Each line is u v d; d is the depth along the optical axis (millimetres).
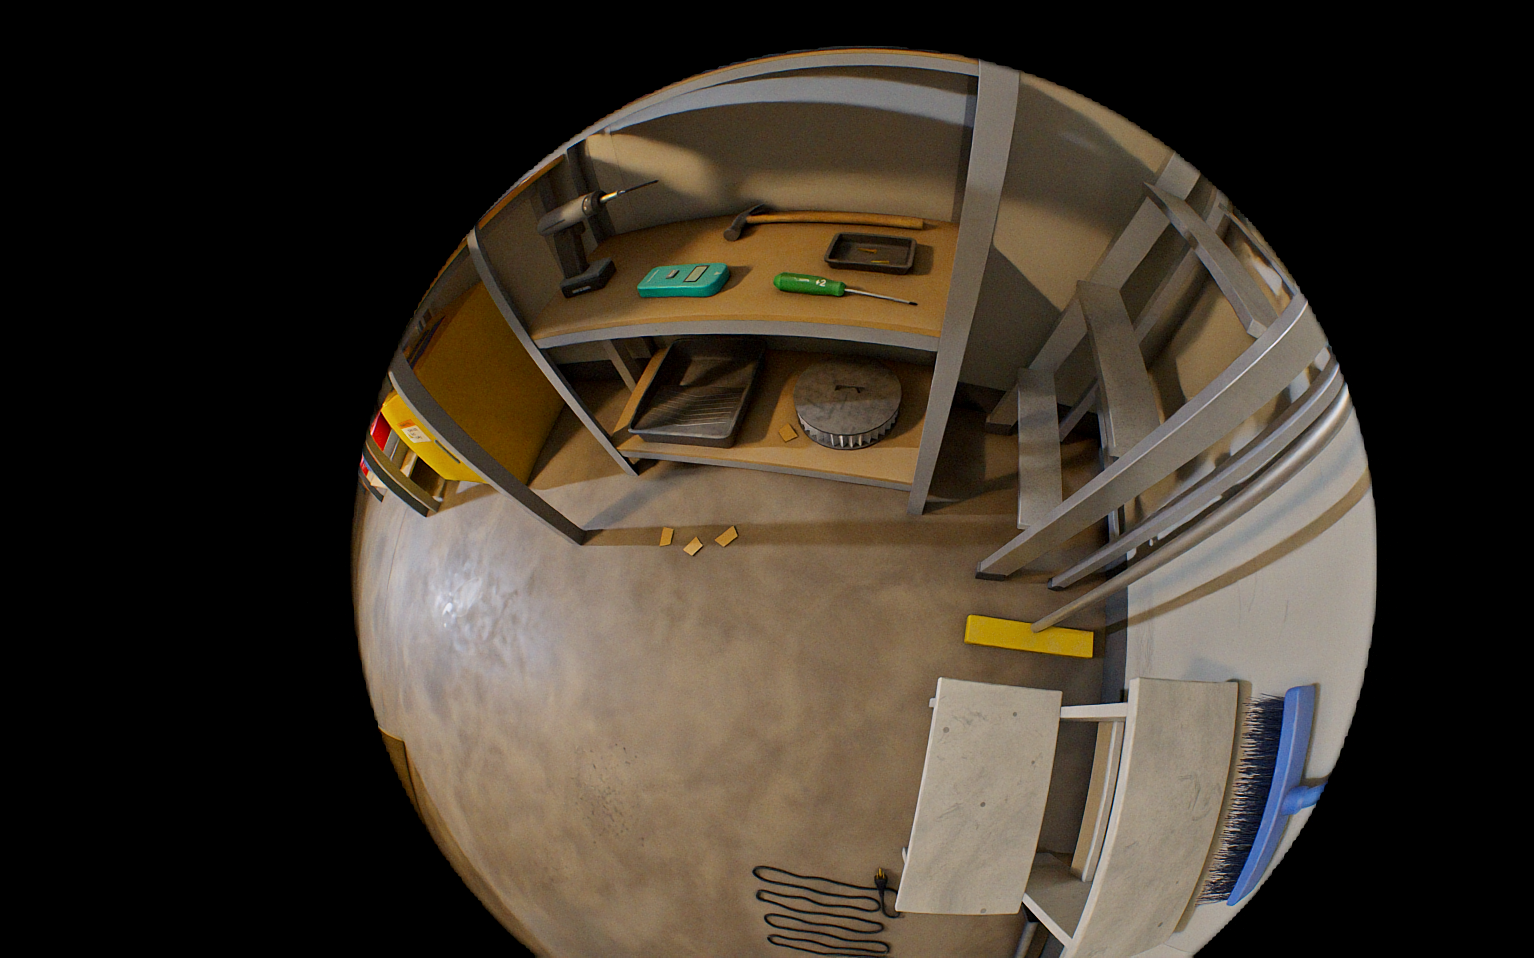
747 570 978
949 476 1054
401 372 277
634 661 907
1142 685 410
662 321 534
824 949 692
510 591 957
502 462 938
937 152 468
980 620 910
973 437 1092
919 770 839
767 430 935
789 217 586
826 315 512
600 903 691
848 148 482
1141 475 479
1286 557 378
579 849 743
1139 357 519
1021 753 618
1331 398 198
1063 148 384
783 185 568
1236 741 410
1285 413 292
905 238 549
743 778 831
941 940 698
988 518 1018
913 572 976
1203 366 582
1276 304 305
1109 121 257
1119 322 548
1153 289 600
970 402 1091
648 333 559
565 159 357
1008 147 239
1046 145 392
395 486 809
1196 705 398
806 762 845
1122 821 360
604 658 908
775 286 520
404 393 315
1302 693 252
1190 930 271
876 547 995
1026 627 904
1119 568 905
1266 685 379
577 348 1031
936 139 441
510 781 783
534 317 874
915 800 818
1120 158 347
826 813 809
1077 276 648
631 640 923
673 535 1006
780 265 556
